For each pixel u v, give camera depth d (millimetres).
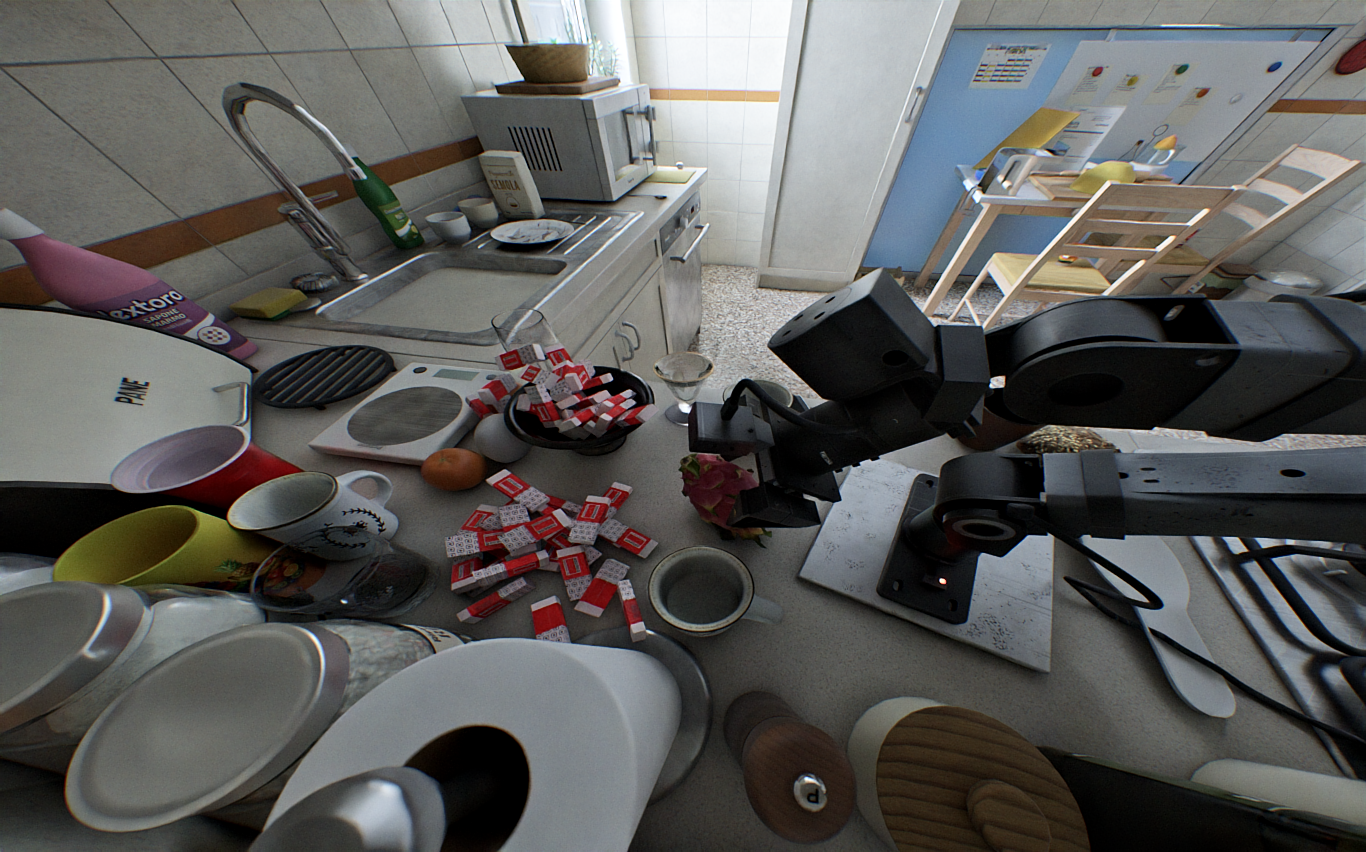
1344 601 353
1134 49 1627
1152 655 328
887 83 1600
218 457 381
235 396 521
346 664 195
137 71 566
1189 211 1602
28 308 439
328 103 788
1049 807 204
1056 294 1707
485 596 362
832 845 252
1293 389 140
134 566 298
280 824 72
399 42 888
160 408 424
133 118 571
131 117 569
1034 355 175
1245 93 1683
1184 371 149
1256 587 362
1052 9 1574
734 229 2593
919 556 369
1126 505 225
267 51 690
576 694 124
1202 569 380
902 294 198
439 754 127
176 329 545
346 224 866
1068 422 188
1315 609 348
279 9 691
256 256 734
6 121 484
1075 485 244
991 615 341
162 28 578
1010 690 311
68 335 433
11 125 487
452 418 492
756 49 1820
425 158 1005
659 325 1408
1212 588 367
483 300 833
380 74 865
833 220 2110
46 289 461
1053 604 357
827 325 192
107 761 160
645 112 1154
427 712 121
